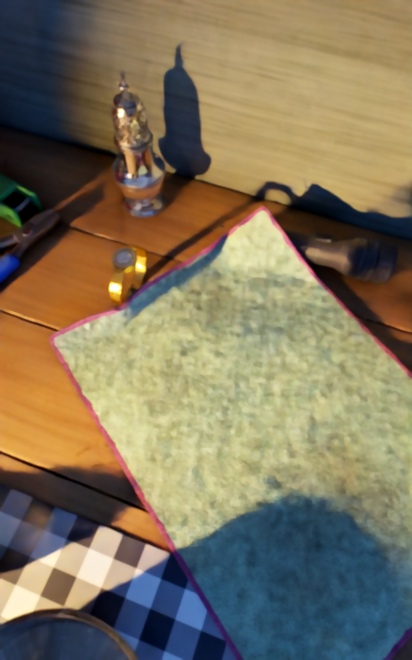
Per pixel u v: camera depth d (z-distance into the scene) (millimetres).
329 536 333
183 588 316
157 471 351
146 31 379
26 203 467
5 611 306
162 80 415
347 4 310
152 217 484
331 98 374
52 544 327
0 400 380
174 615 308
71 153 528
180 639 302
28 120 527
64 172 512
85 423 372
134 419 371
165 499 341
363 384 393
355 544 331
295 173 456
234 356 402
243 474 352
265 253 441
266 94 391
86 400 378
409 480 354
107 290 437
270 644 299
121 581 317
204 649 299
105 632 291
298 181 464
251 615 306
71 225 475
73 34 406
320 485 351
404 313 434
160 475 350
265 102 398
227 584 315
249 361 400
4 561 321
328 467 357
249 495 345
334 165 431
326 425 374
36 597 311
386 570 323
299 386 390
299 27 334
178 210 490
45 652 286
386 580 320
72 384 389
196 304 427
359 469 357
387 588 318
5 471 352
